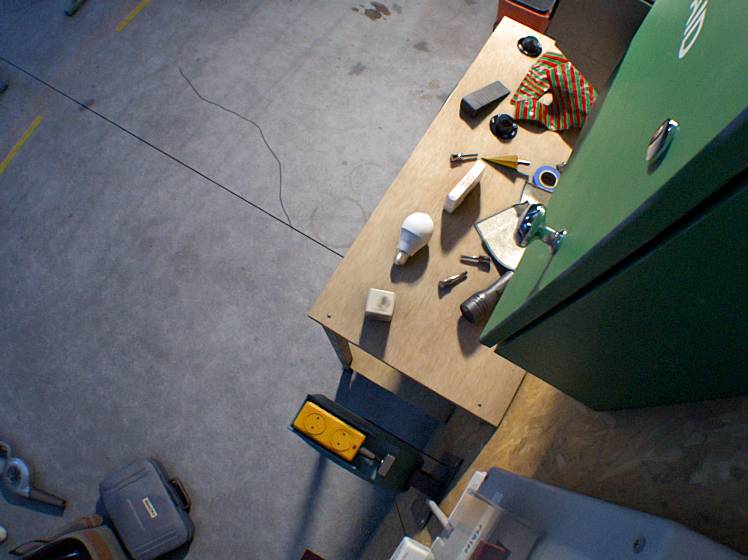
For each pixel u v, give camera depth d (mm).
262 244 1842
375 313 845
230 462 1609
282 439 1637
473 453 898
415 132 1989
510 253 920
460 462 938
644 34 384
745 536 184
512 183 972
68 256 1822
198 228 1859
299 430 903
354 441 893
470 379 859
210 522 1544
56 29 2214
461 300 901
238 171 1932
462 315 893
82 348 1713
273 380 1696
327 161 1946
